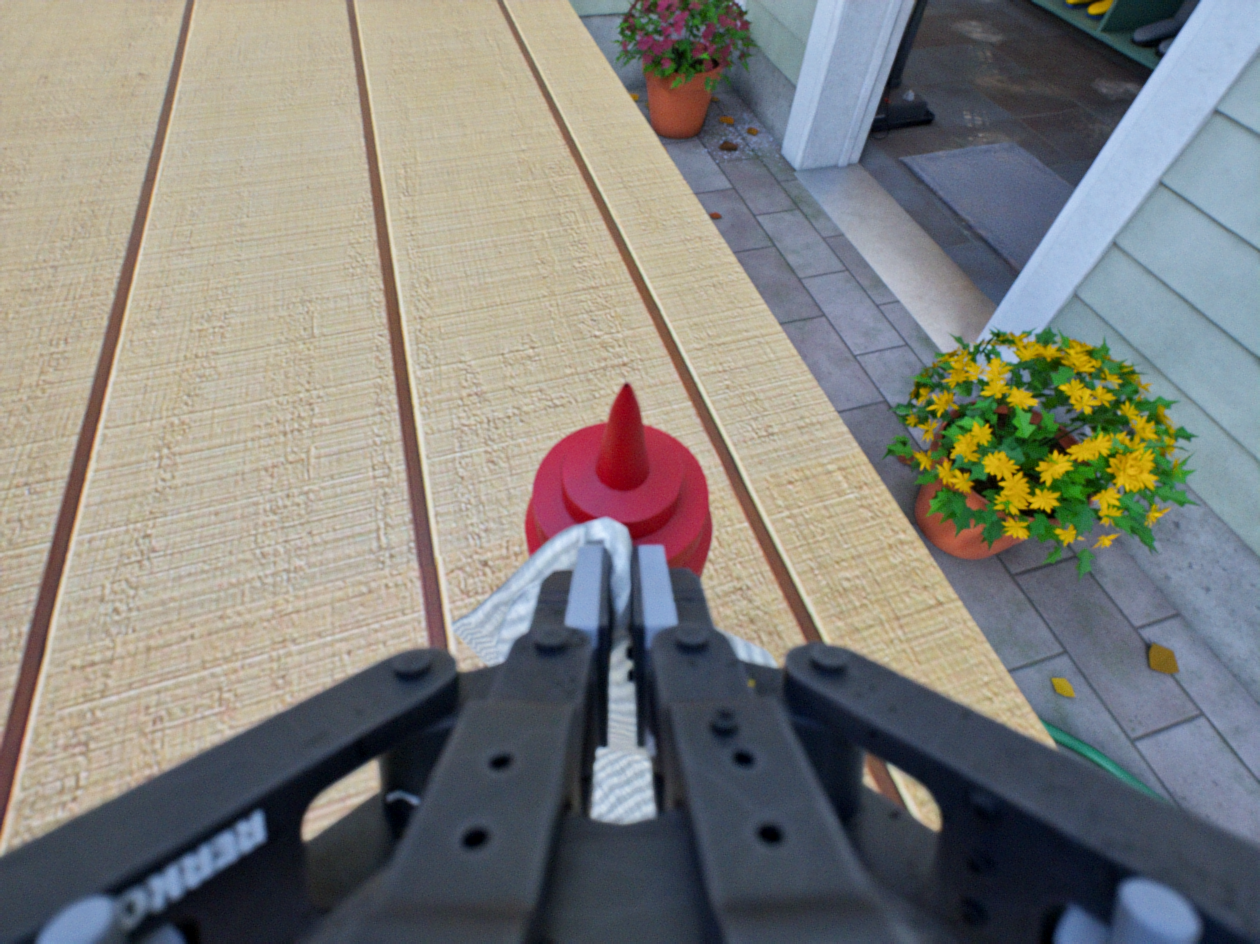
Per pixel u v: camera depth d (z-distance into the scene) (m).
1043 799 0.063
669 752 0.072
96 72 0.652
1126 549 1.236
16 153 0.558
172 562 0.334
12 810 0.265
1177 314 1.057
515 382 0.419
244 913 0.065
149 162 0.558
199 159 0.564
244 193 0.535
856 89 1.868
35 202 0.516
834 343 1.562
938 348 1.565
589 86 0.677
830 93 1.853
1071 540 0.926
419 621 0.319
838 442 0.399
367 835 0.083
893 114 2.186
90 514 0.349
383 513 0.356
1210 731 1.042
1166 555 1.164
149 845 0.058
